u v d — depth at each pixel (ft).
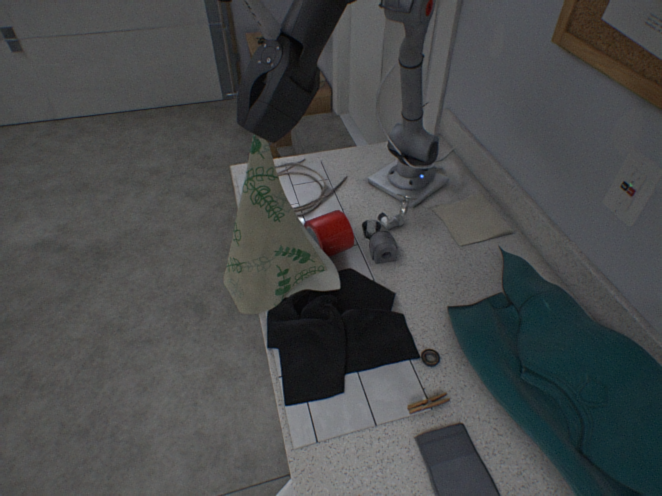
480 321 2.651
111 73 9.927
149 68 10.066
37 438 5.288
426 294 3.026
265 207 2.403
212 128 10.115
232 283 2.867
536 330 2.670
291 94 2.049
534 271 2.994
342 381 2.533
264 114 2.001
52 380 5.798
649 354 2.373
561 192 3.049
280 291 2.825
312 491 2.174
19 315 6.505
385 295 2.949
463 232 3.428
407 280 3.112
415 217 3.573
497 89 3.516
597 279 2.798
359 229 3.472
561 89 2.875
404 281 3.105
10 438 5.289
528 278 2.914
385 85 6.222
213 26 9.825
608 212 2.700
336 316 2.682
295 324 2.683
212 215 8.049
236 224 2.513
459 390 2.543
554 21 2.828
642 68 2.277
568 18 2.648
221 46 10.155
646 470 2.042
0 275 7.033
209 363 5.972
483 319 2.657
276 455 5.154
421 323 2.860
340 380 2.535
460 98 4.068
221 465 5.078
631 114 2.428
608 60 2.434
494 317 2.681
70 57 9.510
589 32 2.543
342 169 4.022
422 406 2.427
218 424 5.402
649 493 2.039
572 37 2.643
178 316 6.502
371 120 7.079
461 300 2.992
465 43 3.825
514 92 3.325
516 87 3.293
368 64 6.675
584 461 2.196
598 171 2.713
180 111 10.633
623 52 2.362
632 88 2.328
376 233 3.229
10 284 6.907
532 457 2.293
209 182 8.725
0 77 9.422
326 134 7.787
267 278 2.724
